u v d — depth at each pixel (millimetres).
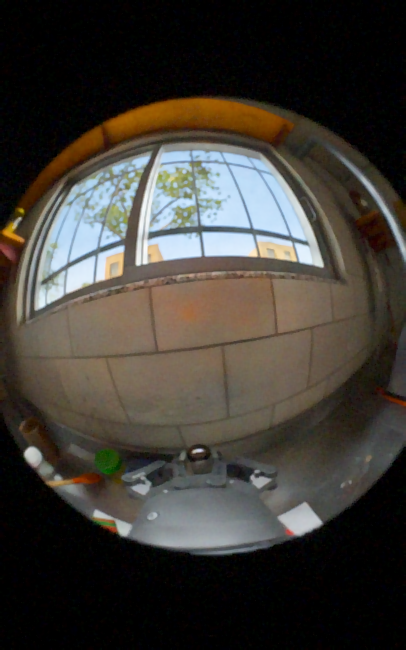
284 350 217
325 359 240
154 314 184
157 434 193
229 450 202
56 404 145
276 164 248
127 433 183
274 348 214
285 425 222
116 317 175
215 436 209
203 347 198
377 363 312
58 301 211
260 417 220
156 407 190
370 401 170
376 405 132
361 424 126
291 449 198
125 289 175
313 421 238
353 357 275
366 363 290
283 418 231
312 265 280
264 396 218
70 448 112
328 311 234
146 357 185
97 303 168
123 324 177
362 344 287
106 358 176
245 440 210
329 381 251
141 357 184
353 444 91
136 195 202
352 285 256
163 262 229
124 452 169
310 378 235
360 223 240
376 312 321
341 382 267
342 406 248
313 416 235
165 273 231
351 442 102
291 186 265
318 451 148
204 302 193
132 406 184
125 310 177
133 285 177
